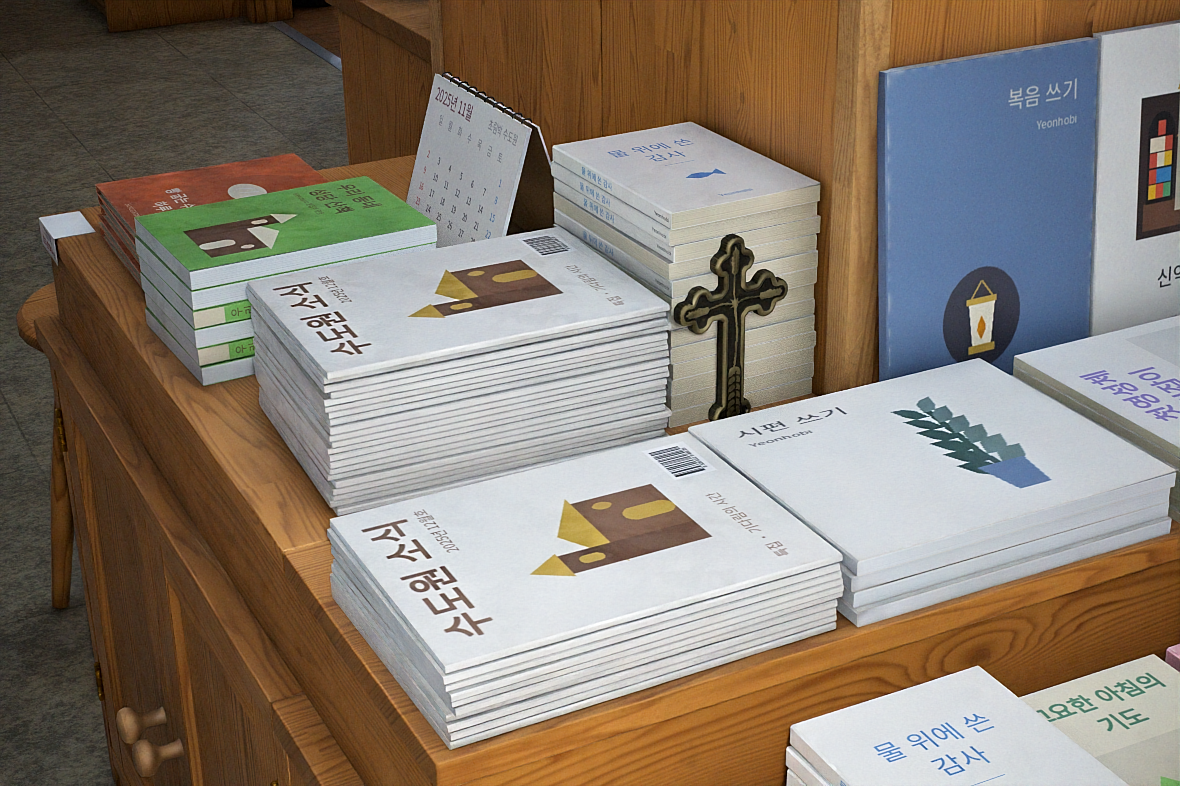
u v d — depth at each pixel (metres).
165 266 1.484
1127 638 1.245
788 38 1.374
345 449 1.252
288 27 5.467
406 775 1.081
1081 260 1.426
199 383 1.474
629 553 1.105
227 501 1.363
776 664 1.098
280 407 1.354
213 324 1.452
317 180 1.775
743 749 1.118
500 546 1.116
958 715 1.026
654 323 1.319
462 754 1.016
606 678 1.054
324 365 1.232
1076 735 1.065
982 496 1.182
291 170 1.805
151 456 1.598
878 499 1.181
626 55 1.614
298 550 1.226
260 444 1.371
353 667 1.123
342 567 1.149
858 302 1.372
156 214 1.550
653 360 1.333
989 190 1.366
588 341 1.303
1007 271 1.396
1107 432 1.262
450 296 1.342
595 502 1.165
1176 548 1.228
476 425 1.290
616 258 1.405
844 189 1.340
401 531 1.135
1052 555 1.183
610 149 1.452
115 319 1.602
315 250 1.472
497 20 1.850
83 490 1.904
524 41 1.802
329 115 4.620
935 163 1.337
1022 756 0.990
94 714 2.258
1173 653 1.142
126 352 1.604
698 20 1.488
